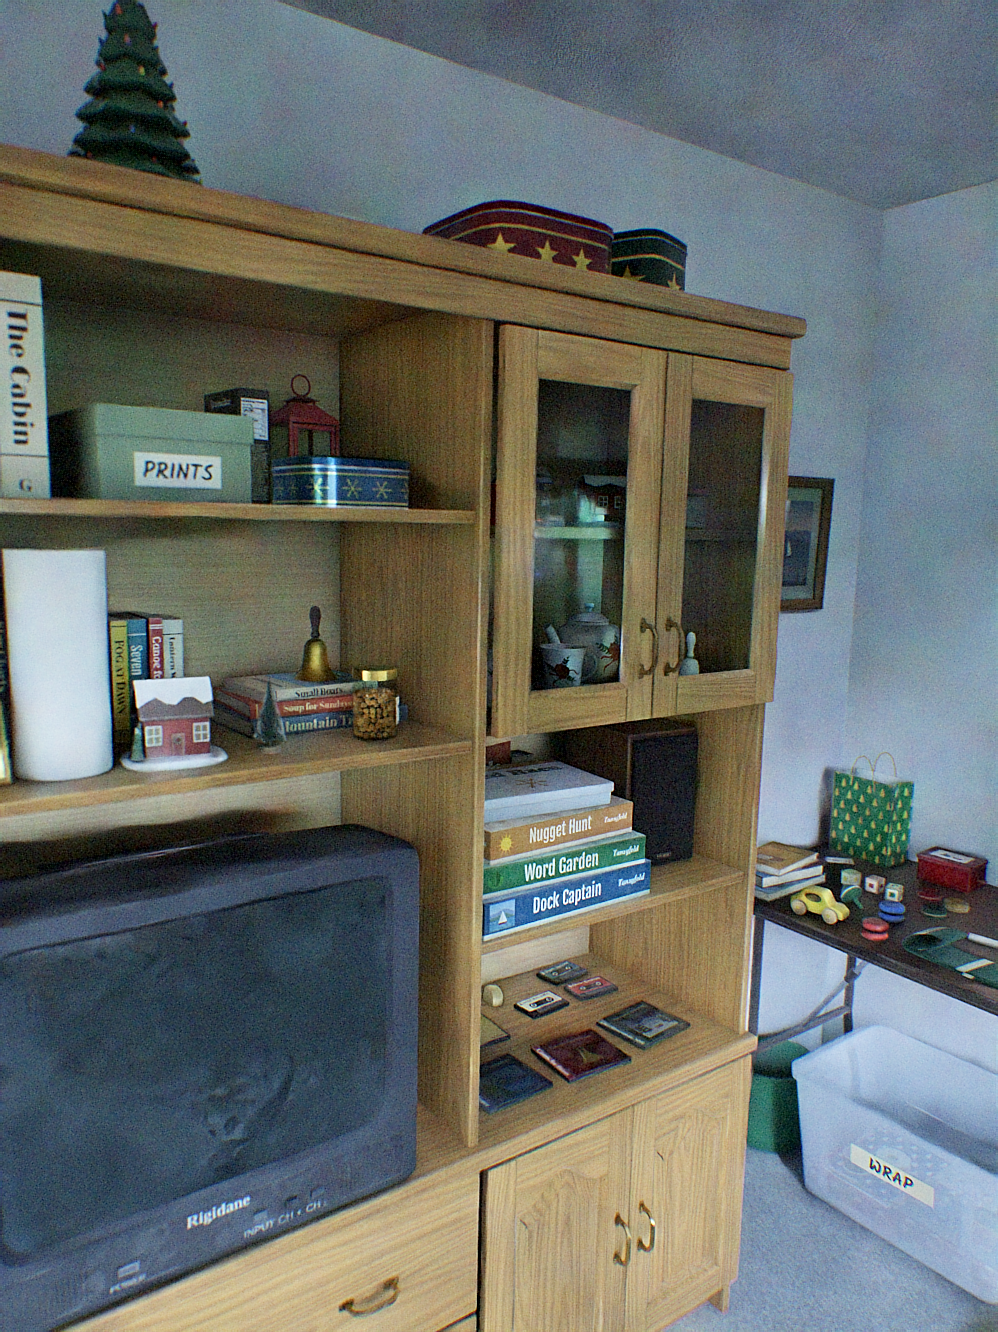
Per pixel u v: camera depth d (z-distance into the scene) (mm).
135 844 1642
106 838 1613
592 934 2279
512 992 2085
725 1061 1878
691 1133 1854
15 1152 1138
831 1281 2121
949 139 2108
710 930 1977
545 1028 1939
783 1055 2685
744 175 2271
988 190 2357
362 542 1713
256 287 1361
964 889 2371
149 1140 1229
